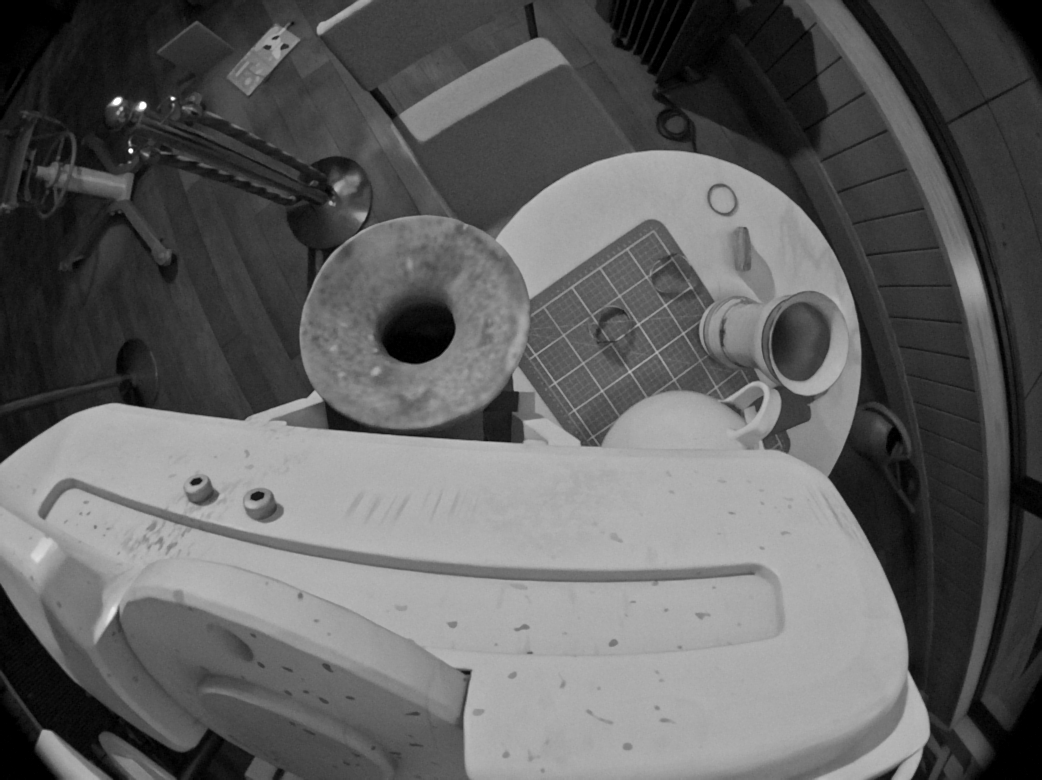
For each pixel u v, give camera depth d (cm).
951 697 114.2
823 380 44.7
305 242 141.8
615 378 69.9
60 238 146.6
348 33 60.0
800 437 70.1
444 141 93.5
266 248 144.0
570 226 67.3
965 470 102.6
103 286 148.8
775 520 7.4
